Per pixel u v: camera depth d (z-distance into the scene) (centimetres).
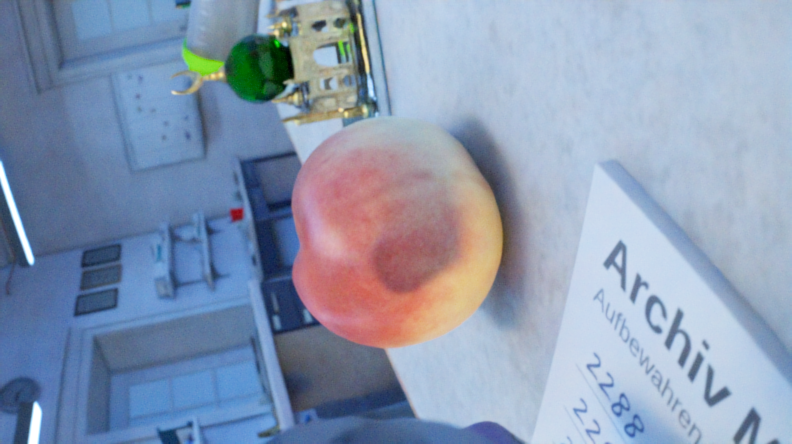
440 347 35.9
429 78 28.8
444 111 27.9
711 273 12.9
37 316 450.0
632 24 14.2
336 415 314.4
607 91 15.9
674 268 13.6
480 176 23.1
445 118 27.9
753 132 11.2
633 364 16.0
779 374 10.7
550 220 20.4
